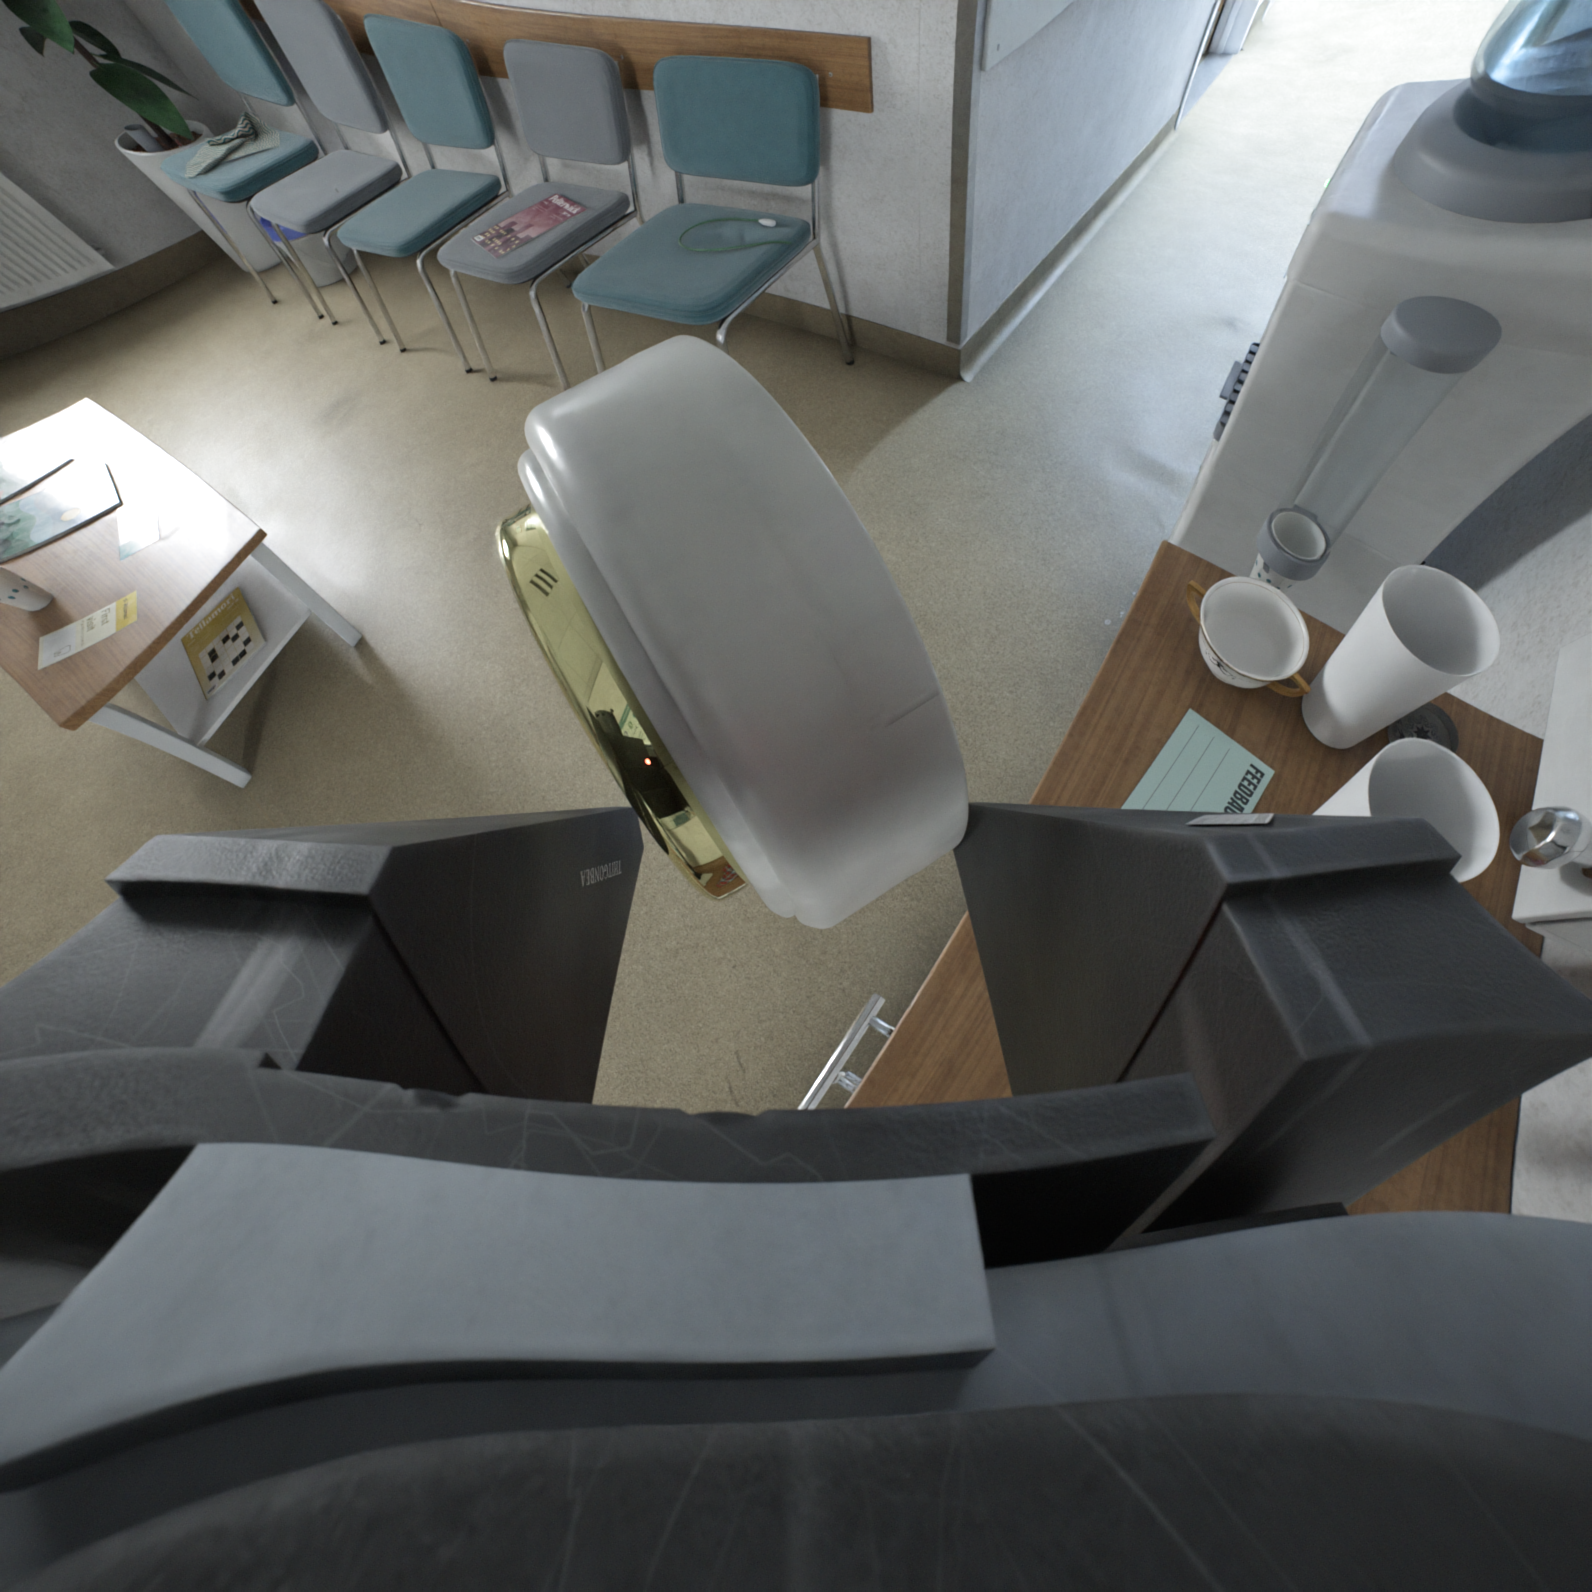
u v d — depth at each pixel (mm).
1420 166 543
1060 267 2076
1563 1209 350
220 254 2943
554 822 90
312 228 1925
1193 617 573
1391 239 534
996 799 1348
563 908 91
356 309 2494
